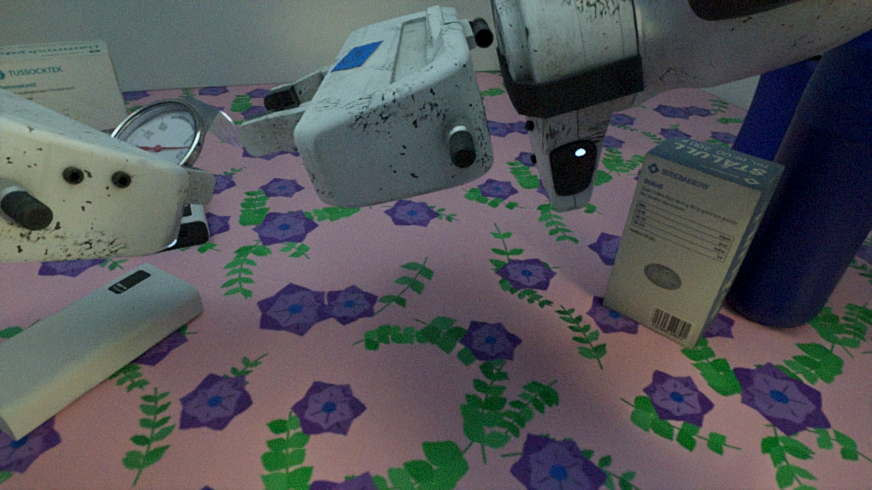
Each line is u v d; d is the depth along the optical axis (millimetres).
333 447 357
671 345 452
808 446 376
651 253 434
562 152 277
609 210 632
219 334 437
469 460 354
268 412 378
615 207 638
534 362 428
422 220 594
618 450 366
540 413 388
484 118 222
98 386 389
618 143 795
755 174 384
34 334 388
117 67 849
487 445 364
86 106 665
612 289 476
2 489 323
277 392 392
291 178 660
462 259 538
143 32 835
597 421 385
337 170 208
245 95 885
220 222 572
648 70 250
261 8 869
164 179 211
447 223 592
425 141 207
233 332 440
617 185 685
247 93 893
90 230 196
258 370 408
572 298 496
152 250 217
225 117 314
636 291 459
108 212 199
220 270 506
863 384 426
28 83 625
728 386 417
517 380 412
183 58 872
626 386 412
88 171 190
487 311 476
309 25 906
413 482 340
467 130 198
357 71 258
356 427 371
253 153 277
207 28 860
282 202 612
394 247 550
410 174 213
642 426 383
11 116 179
